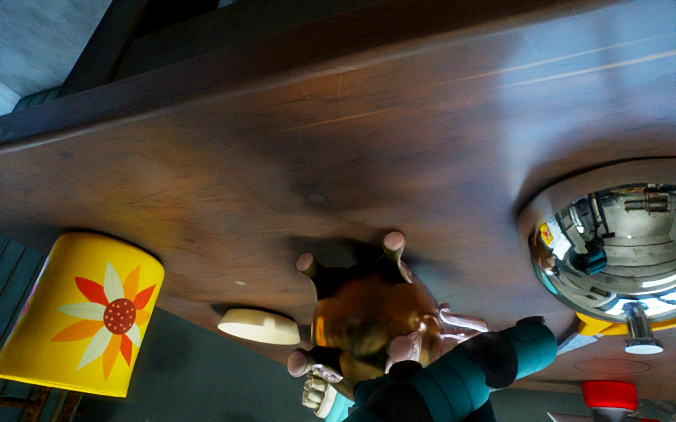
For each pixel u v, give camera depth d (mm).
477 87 142
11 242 1120
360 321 233
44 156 220
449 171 185
